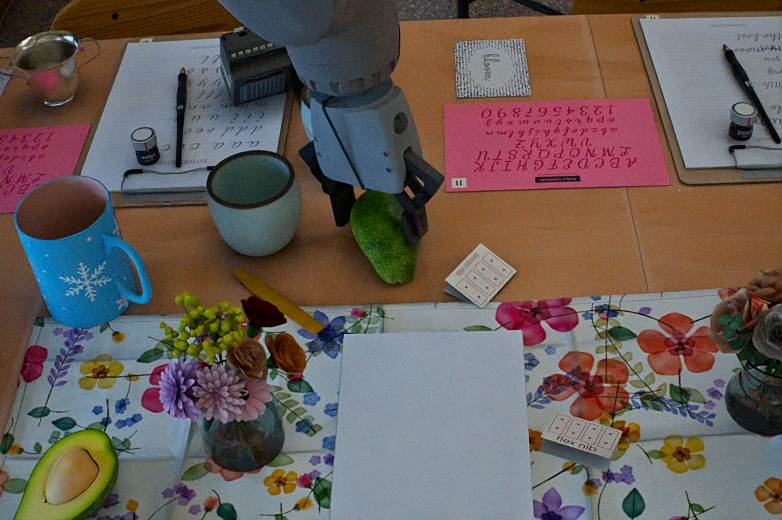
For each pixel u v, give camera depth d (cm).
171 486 95.3
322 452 96.9
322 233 117.4
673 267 110.2
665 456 93.9
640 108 129.0
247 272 114.0
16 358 107.5
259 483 95.0
